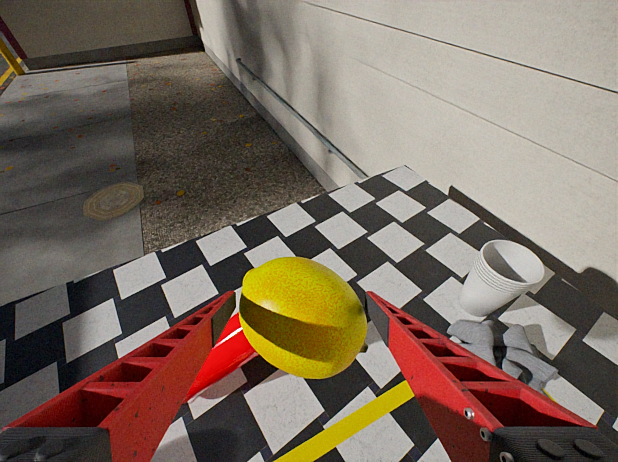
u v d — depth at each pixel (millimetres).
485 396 78
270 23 1973
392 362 475
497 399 78
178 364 99
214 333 137
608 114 581
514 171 788
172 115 3065
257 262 633
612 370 455
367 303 175
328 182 1979
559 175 696
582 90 606
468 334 480
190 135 2731
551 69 635
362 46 1184
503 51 711
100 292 593
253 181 2174
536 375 436
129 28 4559
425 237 667
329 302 162
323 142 1713
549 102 664
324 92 1603
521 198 792
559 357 471
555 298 546
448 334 505
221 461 393
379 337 505
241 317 177
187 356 106
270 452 398
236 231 703
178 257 651
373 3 1050
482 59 771
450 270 599
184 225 1862
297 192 2061
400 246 650
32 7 3987
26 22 4056
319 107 1725
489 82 771
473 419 69
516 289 425
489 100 785
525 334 463
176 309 559
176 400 97
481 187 902
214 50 4065
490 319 521
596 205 648
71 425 75
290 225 711
